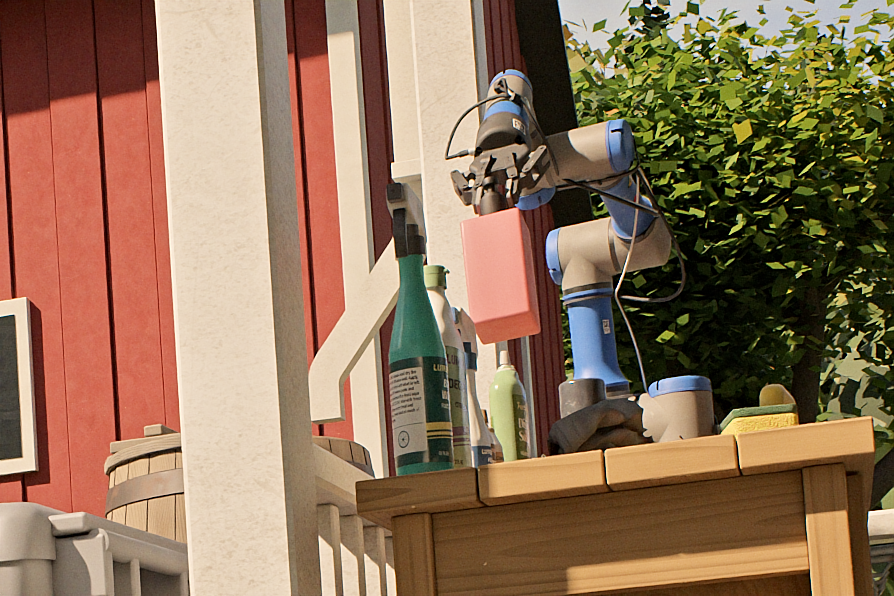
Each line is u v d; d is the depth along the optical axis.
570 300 2.995
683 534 1.994
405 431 2.114
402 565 2.068
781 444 1.926
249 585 1.957
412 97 3.534
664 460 1.960
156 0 2.028
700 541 1.988
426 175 3.392
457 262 3.366
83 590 2.209
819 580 1.936
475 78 3.374
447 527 2.070
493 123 2.693
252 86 1.986
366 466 3.518
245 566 1.960
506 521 2.051
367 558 2.510
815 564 1.938
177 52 2.013
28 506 2.213
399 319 2.133
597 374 2.978
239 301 1.977
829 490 1.938
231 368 1.976
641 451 1.968
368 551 2.510
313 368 3.563
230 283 1.981
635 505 2.011
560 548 2.032
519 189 2.619
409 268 2.138
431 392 2.110
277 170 2.005
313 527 2.027
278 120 2.026
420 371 2.111
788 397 2.237
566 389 2.786
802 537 1.958
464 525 2.065
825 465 1.941
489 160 2.664
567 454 1.993
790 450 1.923
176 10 2.016
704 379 2.925
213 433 1.978
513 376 2.730
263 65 1.989
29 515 2.201
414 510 2.049
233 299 1.979
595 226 2.971
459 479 2.024
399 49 3.547
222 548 1.968
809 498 1.943
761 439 1.932
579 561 2.025
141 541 2.327
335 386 3.550
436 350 2.119
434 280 2.260
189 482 1.983
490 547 2.055
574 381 2.778
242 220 1.981
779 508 1.966
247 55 1.989
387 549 2.625
